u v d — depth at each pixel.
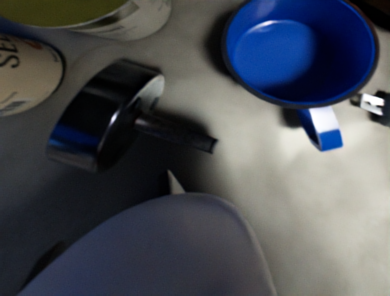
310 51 0.256
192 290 0.069
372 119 0.240
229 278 0.072
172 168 0.229
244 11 0.195
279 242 0.214
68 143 0.171
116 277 0.073
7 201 0.226
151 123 0.199
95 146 0.168
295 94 0.243
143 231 0.080
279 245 0.214
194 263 0.073
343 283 0.211
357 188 0.224
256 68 0.251
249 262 0.077
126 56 0.259
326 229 0.217
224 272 0.072
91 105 0.174
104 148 0.171
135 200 0.222
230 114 0.242
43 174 0.229
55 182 0.227
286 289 0.209
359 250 0.214
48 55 0.231
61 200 0.224
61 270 0.081
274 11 0.238
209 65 0.256
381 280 0.212
